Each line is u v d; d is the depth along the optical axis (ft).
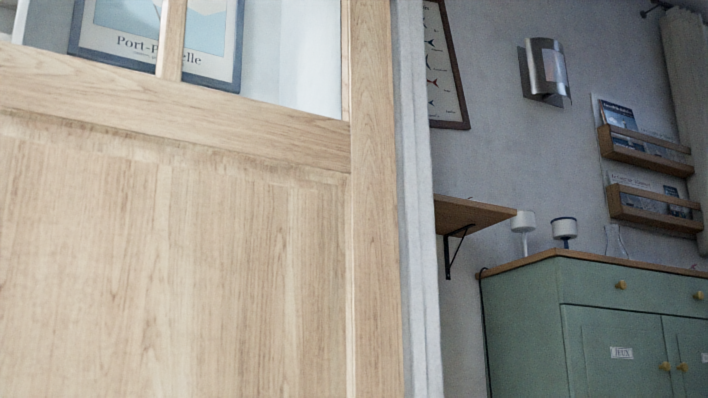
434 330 4.929
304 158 4.635
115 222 3.889
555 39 10.189
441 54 8.825
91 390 3.564
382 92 5.155
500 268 7.598
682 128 10.810
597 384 6.652
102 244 3.816
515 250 8.488
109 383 3.618
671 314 7.553
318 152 4.706
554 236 8.360
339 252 4.595
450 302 7.746
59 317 3.593
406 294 4.902
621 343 6.992
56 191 3.778
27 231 3.641
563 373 6.626
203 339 3.939
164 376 3.769
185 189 4.160
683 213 10.302
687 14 11.369
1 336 3.431
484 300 7.810
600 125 10.031
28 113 3.822
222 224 4.212
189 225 4.104
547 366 6.820
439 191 8.159
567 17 10.510
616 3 11.324
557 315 6.810
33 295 3.562
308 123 4.737
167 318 3.873
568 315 6.750
